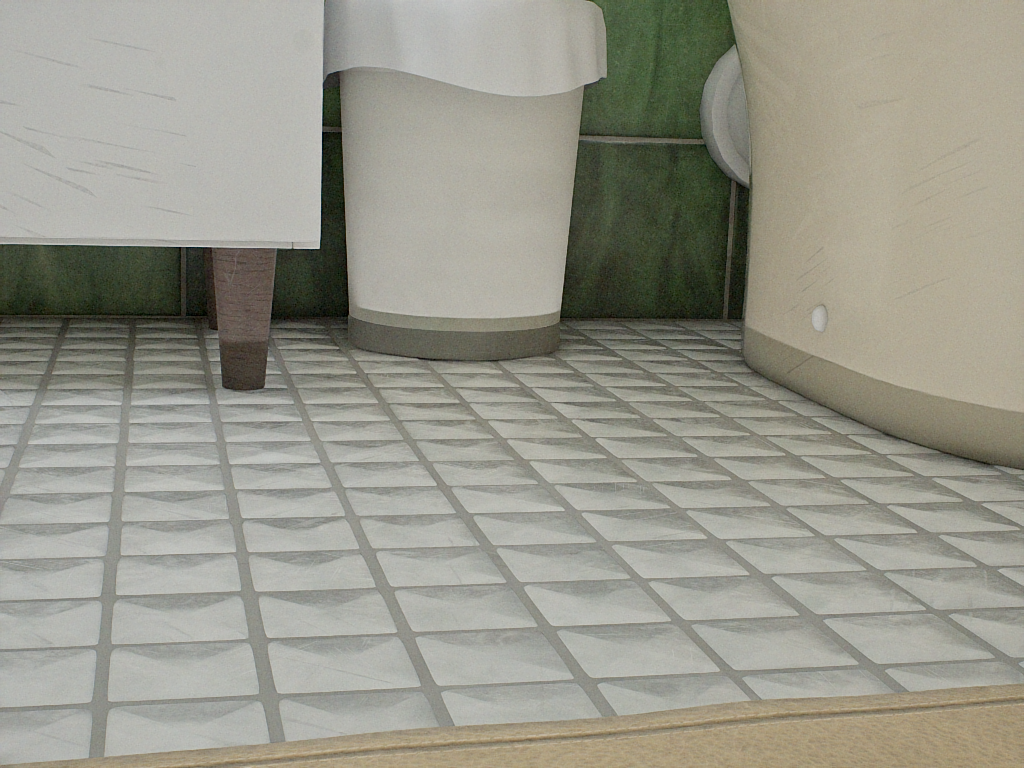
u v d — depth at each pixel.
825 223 0.947
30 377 0.956
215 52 0.856
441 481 0.740
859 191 0.899
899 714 0.443
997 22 0.763
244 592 0.565
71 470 0.730
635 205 1.290
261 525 0.649
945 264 0.829
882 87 0.851
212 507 0.675
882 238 0.877
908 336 0.858
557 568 0.606
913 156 0.840
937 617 0.564
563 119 1.079
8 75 0.834
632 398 0.964
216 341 1.120
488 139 1.046
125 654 0.496
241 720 0.448
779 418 0.919
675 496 0.725
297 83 0.869
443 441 0.822
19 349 1.054
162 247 1.210
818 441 0.859
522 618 0.545
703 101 1.279
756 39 1.003
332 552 0.615
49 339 1.100
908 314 0.857
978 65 0.782
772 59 0.986
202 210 0.871
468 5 1.014
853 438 0.872
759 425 0.896
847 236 0.917
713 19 1.276
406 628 0.533
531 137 1.059
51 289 1.196
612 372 1.059
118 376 0.970
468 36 1.015
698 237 1.308
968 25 0.776
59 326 1.164
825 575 0.610
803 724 0.432
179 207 0.867
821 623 0.556
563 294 1.290
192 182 0.867
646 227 1.296
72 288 1.200
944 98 0.808
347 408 0.899
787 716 0.437
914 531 0.682
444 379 1.009
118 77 0.847
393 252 1.073
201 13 0.851
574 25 1.052
